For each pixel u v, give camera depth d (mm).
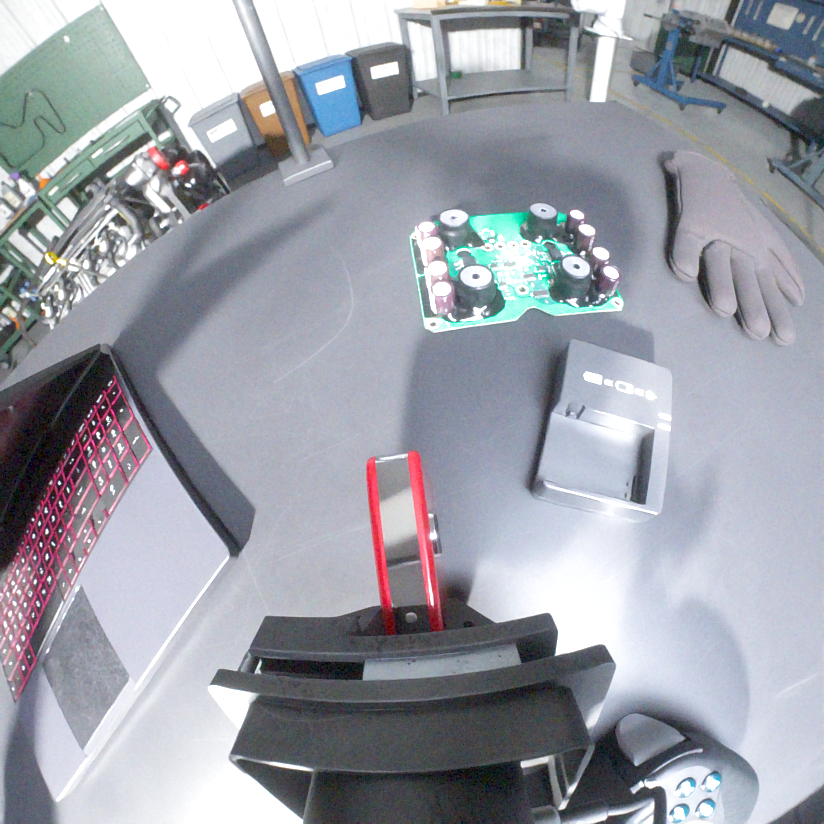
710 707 117
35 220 1493
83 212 677
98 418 226
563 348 217
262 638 86
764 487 162
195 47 1233
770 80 1990
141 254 343
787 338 179
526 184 287
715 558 154
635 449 175
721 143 1880
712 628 138
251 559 189
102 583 170
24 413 114
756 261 202
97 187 1536
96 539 184
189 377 245
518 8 1269
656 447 159
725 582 147
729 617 138
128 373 261
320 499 199
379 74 1771
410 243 266
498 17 1700
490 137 332
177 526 182
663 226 254
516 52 2054
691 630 141
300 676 83
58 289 644
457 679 69
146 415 239
